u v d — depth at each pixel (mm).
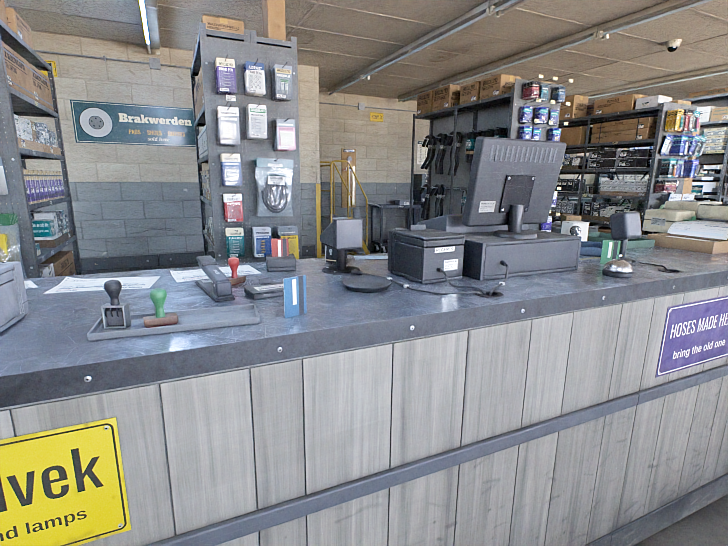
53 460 662
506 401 1080
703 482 1663
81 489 688
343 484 907
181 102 4651
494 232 1360
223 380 753
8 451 633
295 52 2813
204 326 806
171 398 721
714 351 1480
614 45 4249
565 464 1246
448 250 1184
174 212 4850
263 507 842
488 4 3209
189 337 768
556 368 1137
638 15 3379
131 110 4467
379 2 3280
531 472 1185
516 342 1051
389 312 925
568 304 1105
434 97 5083
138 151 4577
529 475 1184
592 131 5331
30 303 961
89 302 973
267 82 2778
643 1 3207
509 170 1291
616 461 1361
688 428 1520
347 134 6968
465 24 3480
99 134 4392
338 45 4357
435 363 954
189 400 735
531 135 4091
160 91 4547
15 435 638
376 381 895
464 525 1111
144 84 4474
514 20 3606
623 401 1278
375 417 914
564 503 1286
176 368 715
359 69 5298
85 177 4423
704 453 1614
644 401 1328
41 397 639
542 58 4733
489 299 1035
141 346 725
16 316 835
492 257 1225
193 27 3866
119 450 701
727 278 1417
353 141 7037
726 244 1758
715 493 1718
